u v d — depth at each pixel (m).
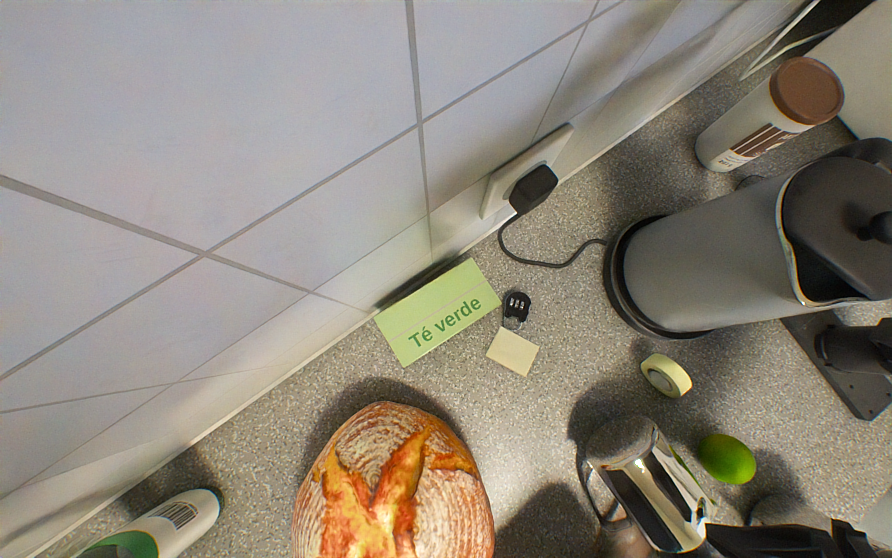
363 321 0.409
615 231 0.462
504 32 0.121
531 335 0.426
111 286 0.104
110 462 0.251
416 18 0.092
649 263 0.372
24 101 0.056
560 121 0.247
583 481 0.399
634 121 0.444
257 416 0.383
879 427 0.441
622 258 0.425
